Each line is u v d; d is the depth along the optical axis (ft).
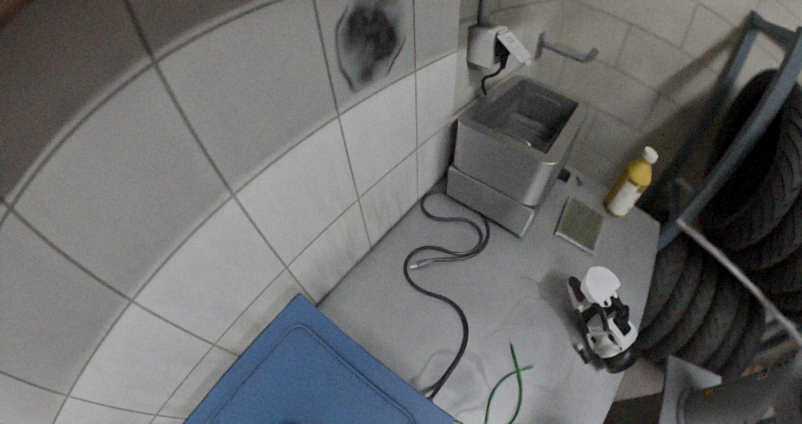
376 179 1.470
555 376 1.403
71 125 0.303
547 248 1.816
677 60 1.824
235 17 0.490
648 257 1.738
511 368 1.449
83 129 0.335
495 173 1.584
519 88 1.870
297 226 1.177
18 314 0.285
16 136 0.183
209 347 1.054
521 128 1.988
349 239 1.576
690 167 2.552
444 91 1.490
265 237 1.053
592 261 1.749
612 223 1.905
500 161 1.495
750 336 1.799
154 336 0.774
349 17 0.751
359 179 1.354
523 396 1.366
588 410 1.281
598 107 3.054
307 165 1.035
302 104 0.851
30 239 0.295
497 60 1.472
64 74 0.228
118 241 0.543
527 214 1.644
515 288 1.686
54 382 0.413
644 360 3.808
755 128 0.960
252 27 0.546
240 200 0.865
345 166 1.219
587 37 2.442
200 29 0.442
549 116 1.898
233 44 0.539
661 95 2.282
